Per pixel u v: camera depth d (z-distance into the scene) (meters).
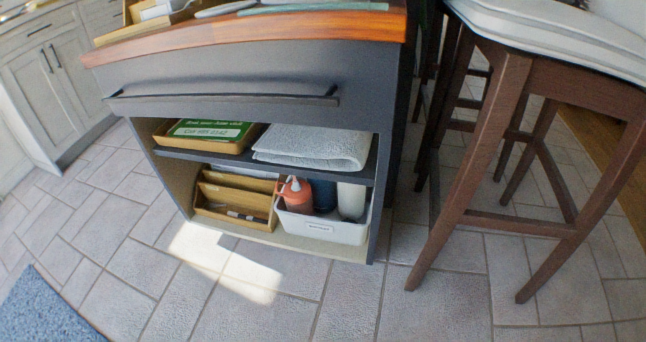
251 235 0.678
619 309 0.449
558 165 0.945
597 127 1.192
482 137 0.318
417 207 0.834
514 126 0.737
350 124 0.331
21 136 0.946
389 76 0.274
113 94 0.369
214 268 0.693
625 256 0.567
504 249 0.683
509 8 0.186
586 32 0.163
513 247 0.684
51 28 0.808
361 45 0.257
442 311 0.574
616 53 0.158
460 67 0.528
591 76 0.226
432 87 1.525
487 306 0.564
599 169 0.908
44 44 0.795
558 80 0.250
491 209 0.802
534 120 1.233
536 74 0.257
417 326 0.553
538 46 0.191
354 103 0.309
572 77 0.239
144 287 0.632
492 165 0.967
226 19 0.254
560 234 0.380
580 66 0.360
